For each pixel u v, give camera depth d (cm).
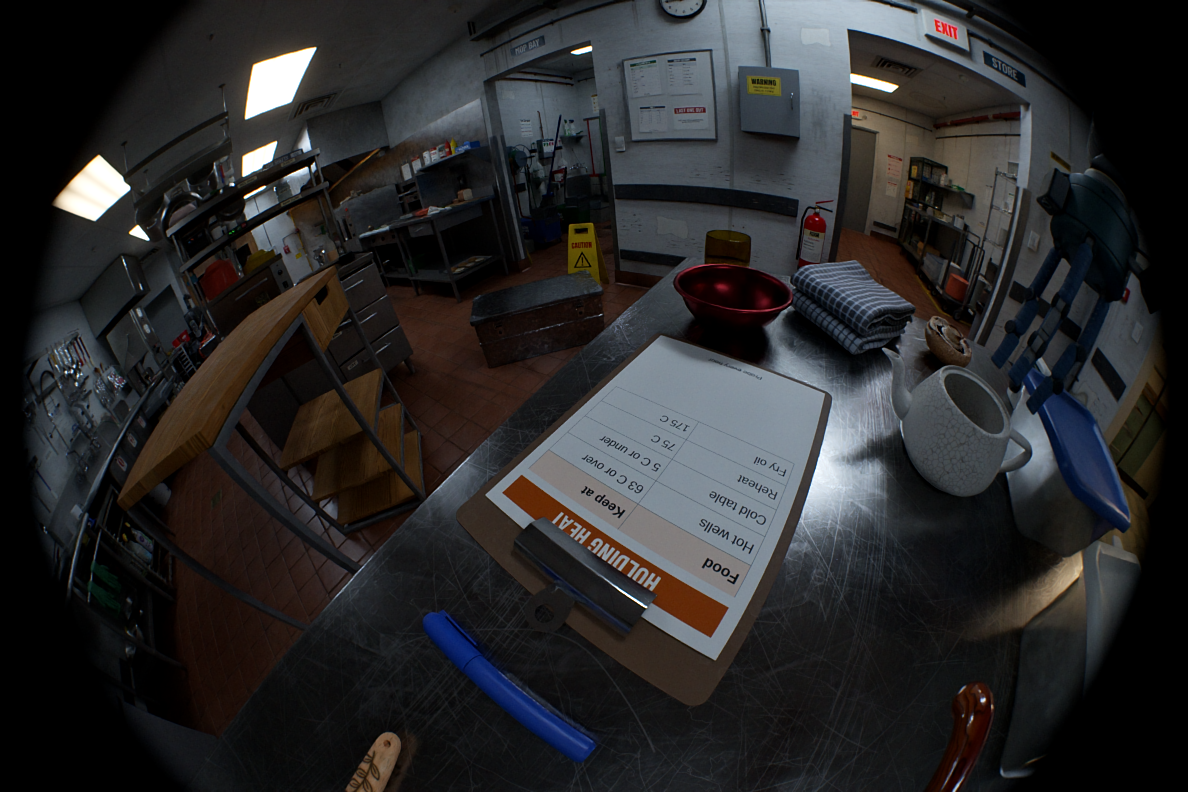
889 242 409.7
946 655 8.7
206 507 123.3
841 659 12.3
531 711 12.3
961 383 19.3
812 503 21.3
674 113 158.3
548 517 23.3
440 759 10.2
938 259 241.0
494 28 143.6
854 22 53.7
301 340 71.6
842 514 19.9
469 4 112.6
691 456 26.0
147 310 195.2
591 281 199.2
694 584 18.3
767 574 17.9
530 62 173.2
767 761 8.9
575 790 9.2
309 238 488.6
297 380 133.2
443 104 229.5
